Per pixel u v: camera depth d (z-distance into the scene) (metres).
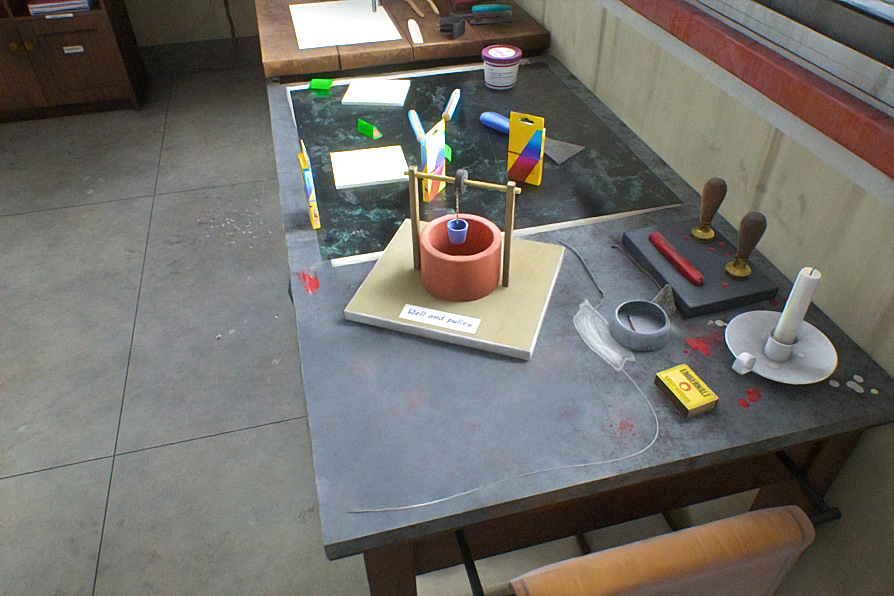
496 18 1.451
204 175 2.550
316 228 0.914
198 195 2.438
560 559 1.060
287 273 2.075
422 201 0.965
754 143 0.842
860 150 0.647
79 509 1.443
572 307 0.783
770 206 0.833
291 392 1.695
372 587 0.659
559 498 0.605
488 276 0.759
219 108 3.015
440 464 0.616
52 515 1.432
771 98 0.754
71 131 2.853
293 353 1.803
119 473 1.513
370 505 0.584
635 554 0.614
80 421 1.630
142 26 3.163
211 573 1.328
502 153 1.074
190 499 1.459
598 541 1.104
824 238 0.754
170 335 1.863
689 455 0.621
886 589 0.755
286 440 1.579
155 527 1.408
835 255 0.743
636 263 0.819
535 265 0.820
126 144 2.754
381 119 1.175
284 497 1.460
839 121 0.666
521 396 0.678
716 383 0.689
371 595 0.670
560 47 1.369
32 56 2.743
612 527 1.123
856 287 0.722
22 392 1.705
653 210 0.941
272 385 1.715
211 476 1.504
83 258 2.147
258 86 3.203
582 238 0.891
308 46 1.347
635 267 0.841
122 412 1.651
